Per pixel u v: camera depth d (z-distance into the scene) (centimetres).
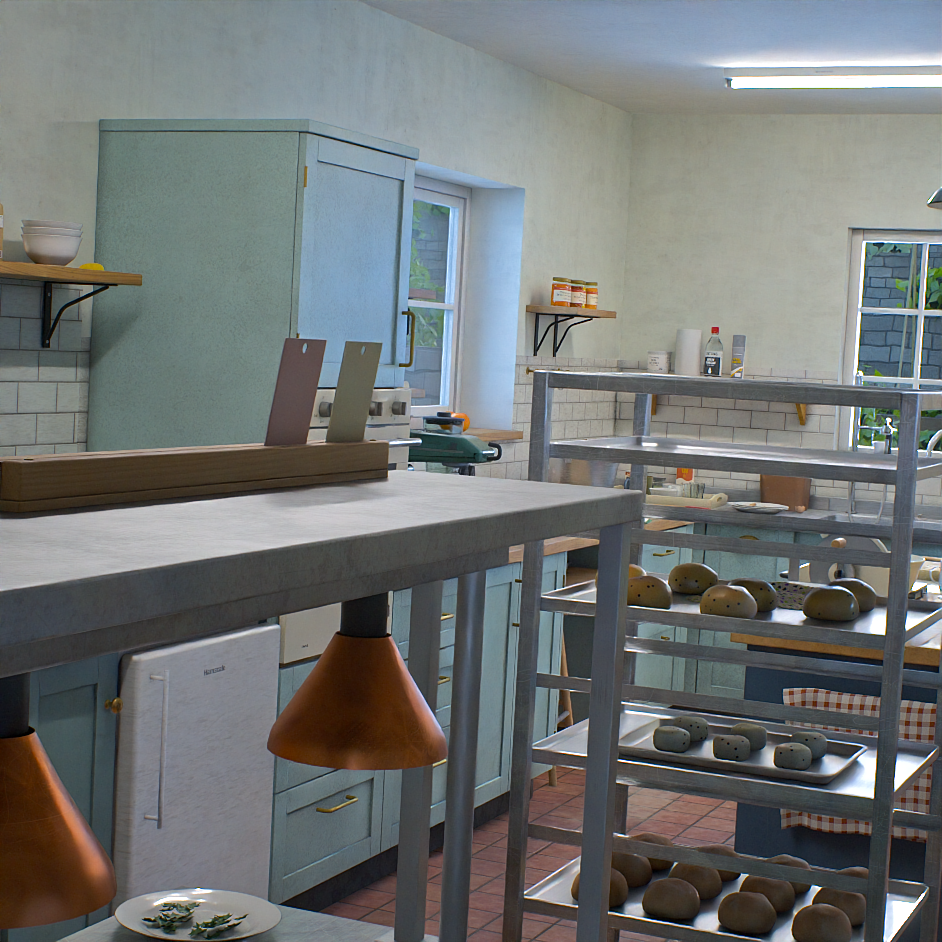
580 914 182.3
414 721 154.5
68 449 462.8
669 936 276.6
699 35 614.3
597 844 181.3
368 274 477.4
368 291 478.1
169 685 396.9
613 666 179.9
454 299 724.5
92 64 461.2
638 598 282.8
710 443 316.7
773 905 289.3
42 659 112.2
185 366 457.7
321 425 453.9
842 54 636.5
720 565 758.0
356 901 503.9
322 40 565.9
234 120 448.8
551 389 280.2
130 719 387.3
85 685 377.0
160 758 389.3
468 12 594.8
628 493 177.4
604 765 180.7
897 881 306.4
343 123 582.1
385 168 480.0
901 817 306.4
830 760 293.9
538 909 285.2
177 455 146.1
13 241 438.4
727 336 813.4
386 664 155.4
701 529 759.9
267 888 443.0
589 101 776.0
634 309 830.6
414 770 189.2
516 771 283.1
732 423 814.0
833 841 435.9
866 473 261.8
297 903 481.6
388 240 486.3
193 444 457.6
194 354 456.5
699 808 628.1
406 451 498.5
